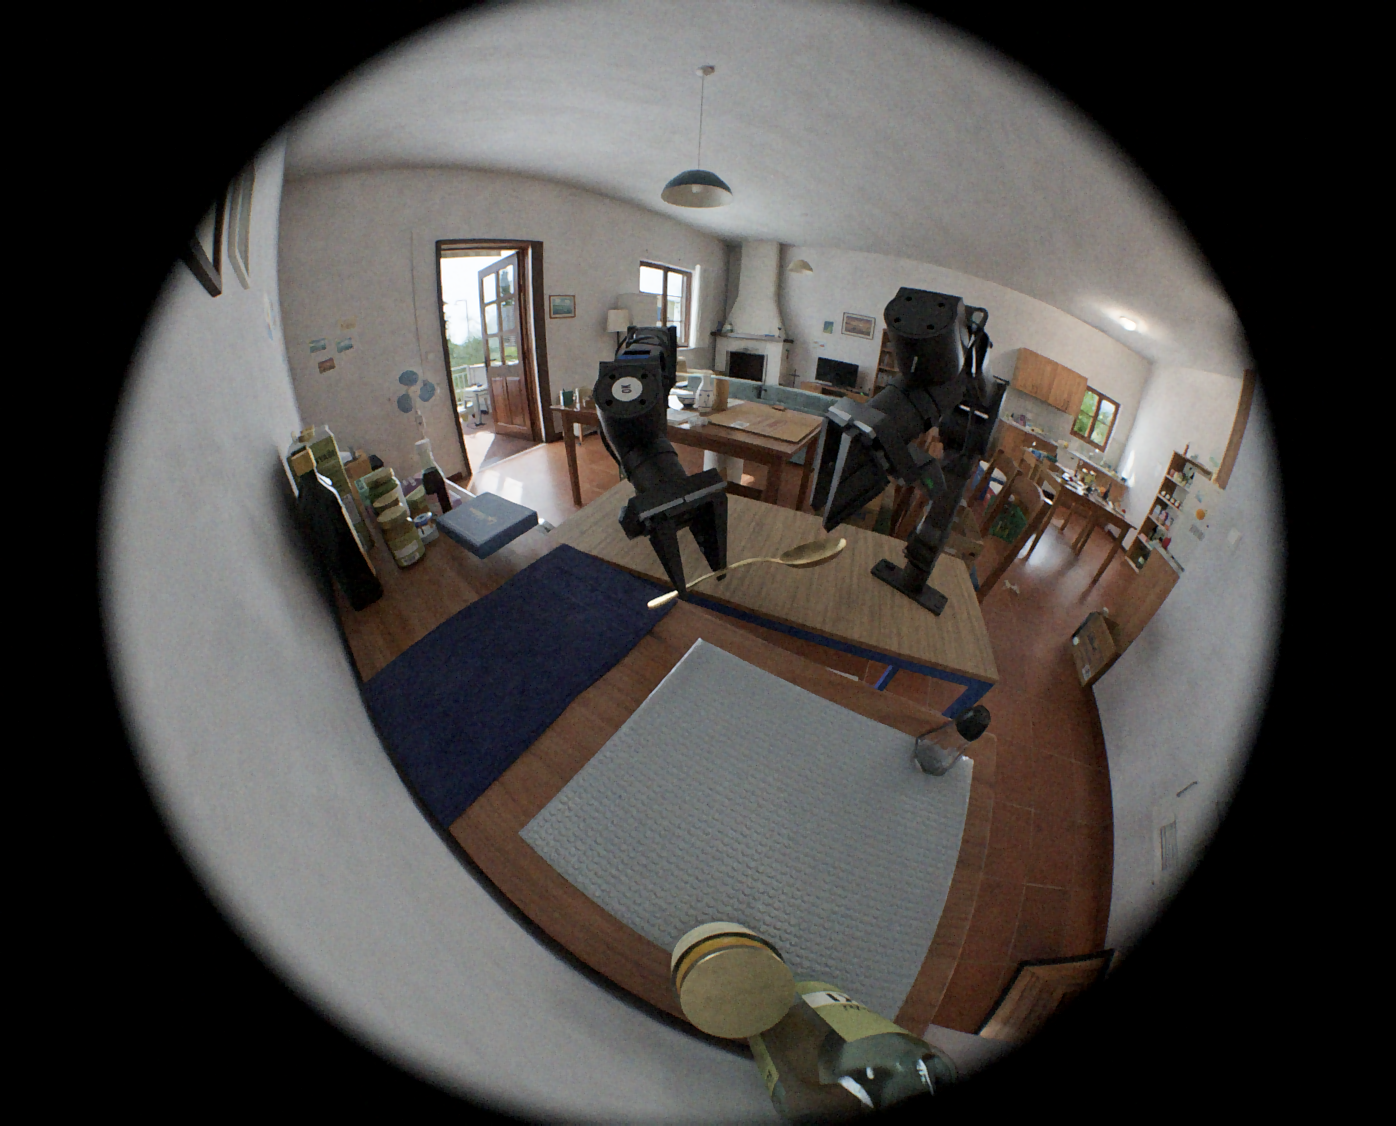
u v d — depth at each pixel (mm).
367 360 1642
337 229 817
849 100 670
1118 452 2651
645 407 269
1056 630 1471
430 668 363
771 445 1425
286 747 92
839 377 5051
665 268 3973
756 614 621
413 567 530
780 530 834
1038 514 887
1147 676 599
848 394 4964
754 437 1506
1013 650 1387
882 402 262
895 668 1030
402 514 490
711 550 379
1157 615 633
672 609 491
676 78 678
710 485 342
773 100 836
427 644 393
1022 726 1012
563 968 129
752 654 430
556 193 2099
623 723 345
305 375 1233
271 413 395
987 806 229
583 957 144
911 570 629
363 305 1381
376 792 170
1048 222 888
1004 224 1329
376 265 1279
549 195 2062
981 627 567
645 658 419
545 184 1943
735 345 5479
